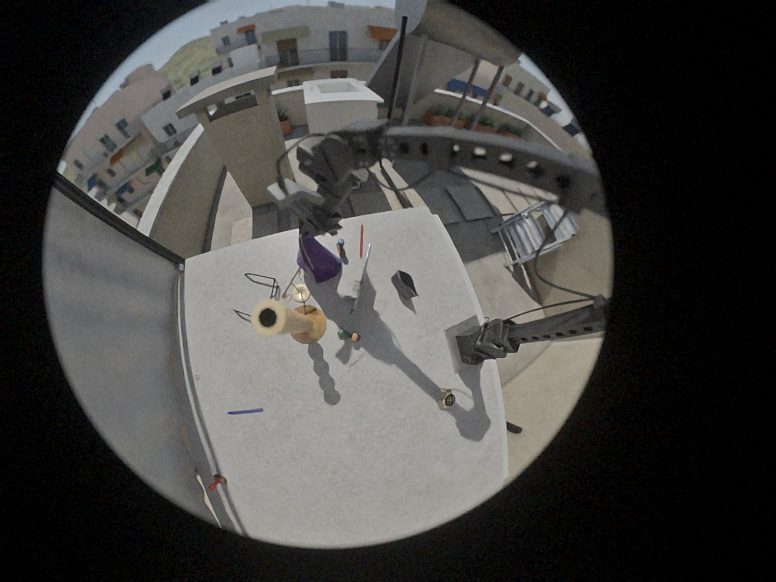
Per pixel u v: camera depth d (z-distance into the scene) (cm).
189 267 58.4
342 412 37.4
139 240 37.5
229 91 60.3
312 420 36.7
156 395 30.5
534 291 108.2
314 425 36.0
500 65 55.1
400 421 34.8
